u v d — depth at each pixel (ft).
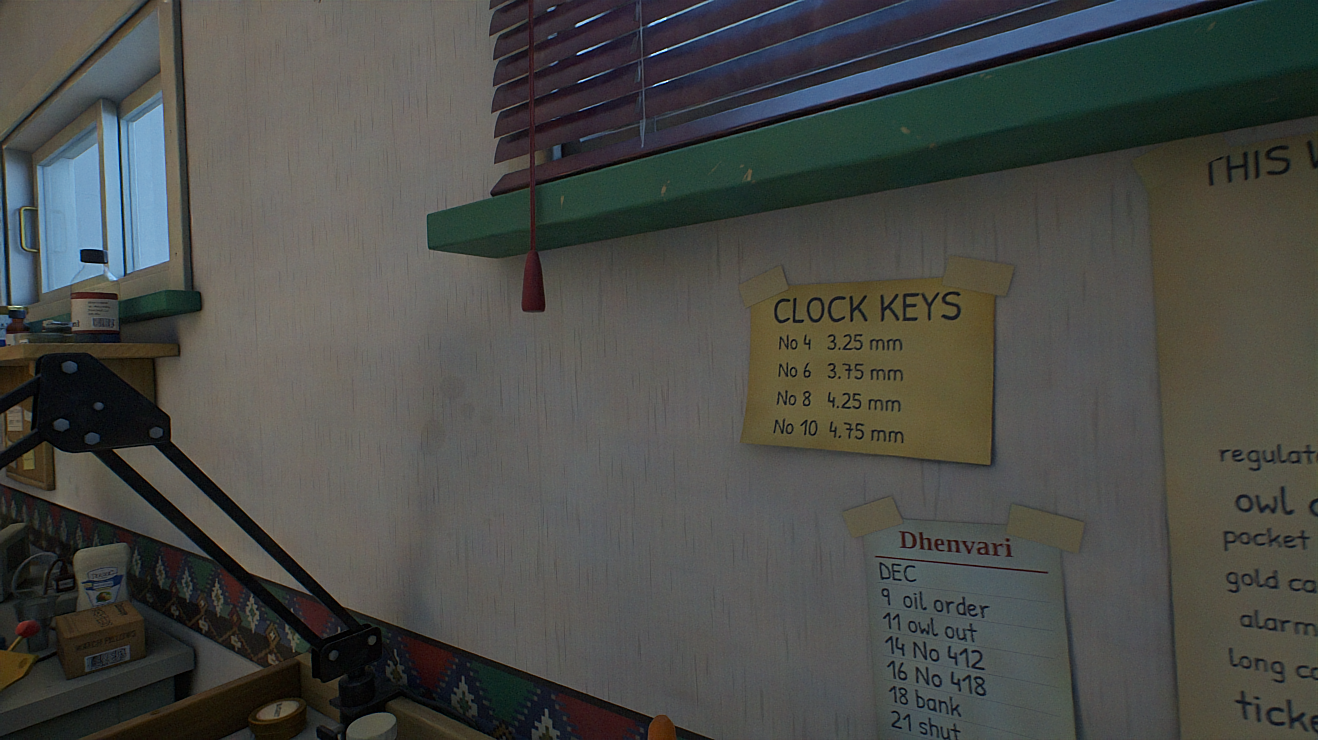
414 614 2.256
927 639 1.266
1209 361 1.011
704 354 1.546
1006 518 1.185
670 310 1.599
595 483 1.757
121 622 3.227
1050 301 1.136
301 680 2.534
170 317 3.451
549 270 1.833
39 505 5.114
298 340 2.668
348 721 2.131
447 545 2.138
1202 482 1.021
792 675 1.439
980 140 0.990
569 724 1.840
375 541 2.383
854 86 1.161
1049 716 1.144
